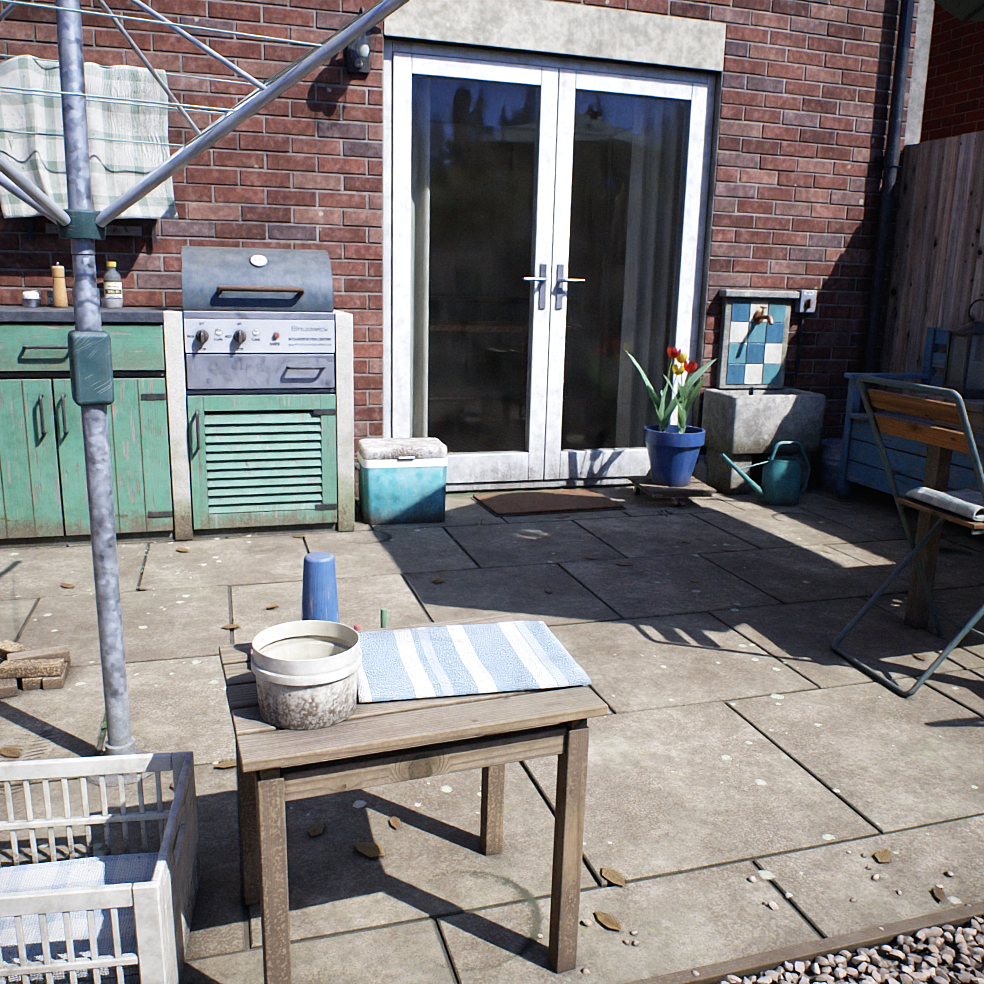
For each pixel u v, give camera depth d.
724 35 4.376
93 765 1.476
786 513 4.266
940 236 4.604
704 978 1.349
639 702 2.272
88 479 1.741
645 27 4.255
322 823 1.718
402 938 1.426
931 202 4.652
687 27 4.313
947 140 4.520
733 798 1.843
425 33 3.977
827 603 3.033
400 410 4.379
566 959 1.356
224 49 3.763
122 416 3.404
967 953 1.409
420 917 1.477
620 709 2.232
